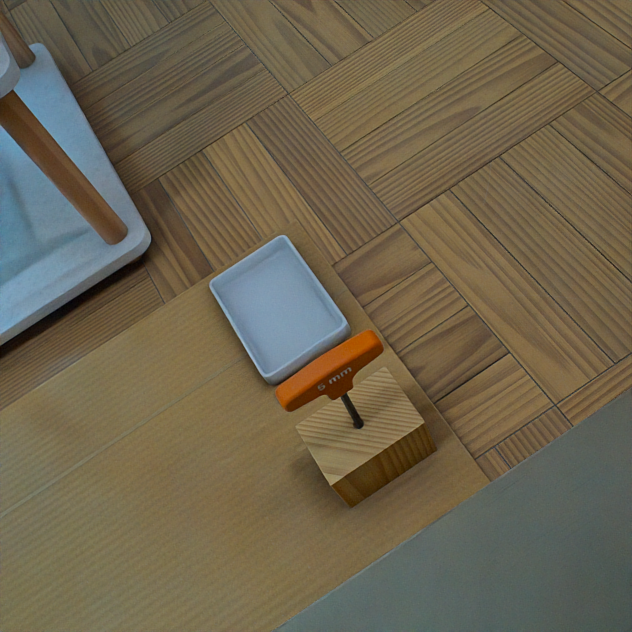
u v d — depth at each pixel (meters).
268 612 0.604
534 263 0.700
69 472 0.718
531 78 0.810
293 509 0.640
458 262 0.723
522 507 0.374
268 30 0.968
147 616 0.630
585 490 0.370
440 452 0.630
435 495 0.614
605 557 0.353
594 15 0.829
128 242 0.802
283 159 0.851
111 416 0.737
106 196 0.845
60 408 0.758
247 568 0.627
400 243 0.752
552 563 0.358
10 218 0.871
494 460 0.622
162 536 0.661
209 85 0.947
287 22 0.965
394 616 0.366
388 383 0.604
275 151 0.860
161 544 0.658
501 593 0.358
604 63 0.793
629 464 0.370
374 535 0.611
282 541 0.630
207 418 0.706
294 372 0.700
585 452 0.379
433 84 0.844
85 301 0.828
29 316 0.791
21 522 0.706
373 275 0.742
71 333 0.811
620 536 0.356
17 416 0.768
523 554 0.364
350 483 0.591
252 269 0.771
